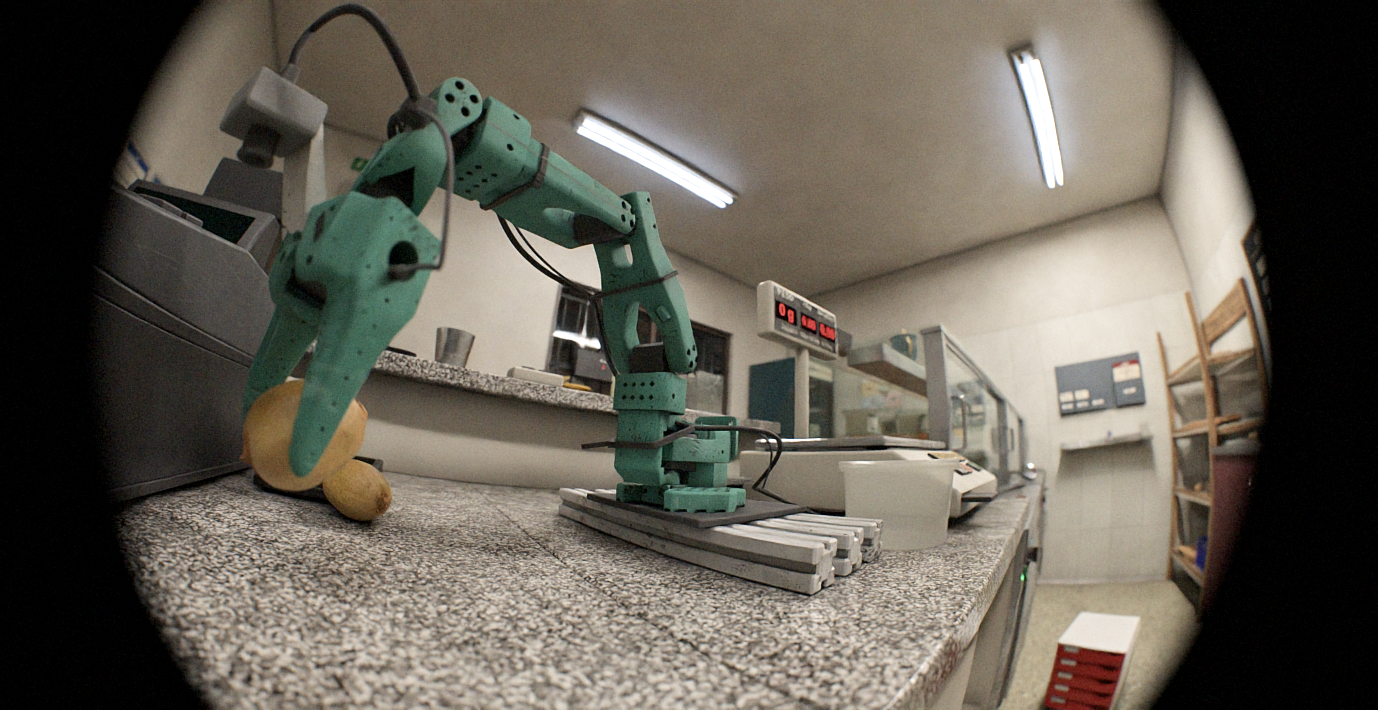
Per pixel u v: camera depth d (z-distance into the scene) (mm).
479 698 75
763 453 577
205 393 140
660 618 157
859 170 2249
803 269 3666
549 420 663
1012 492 1047
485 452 582
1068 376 2032
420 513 283
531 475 623
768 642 133
